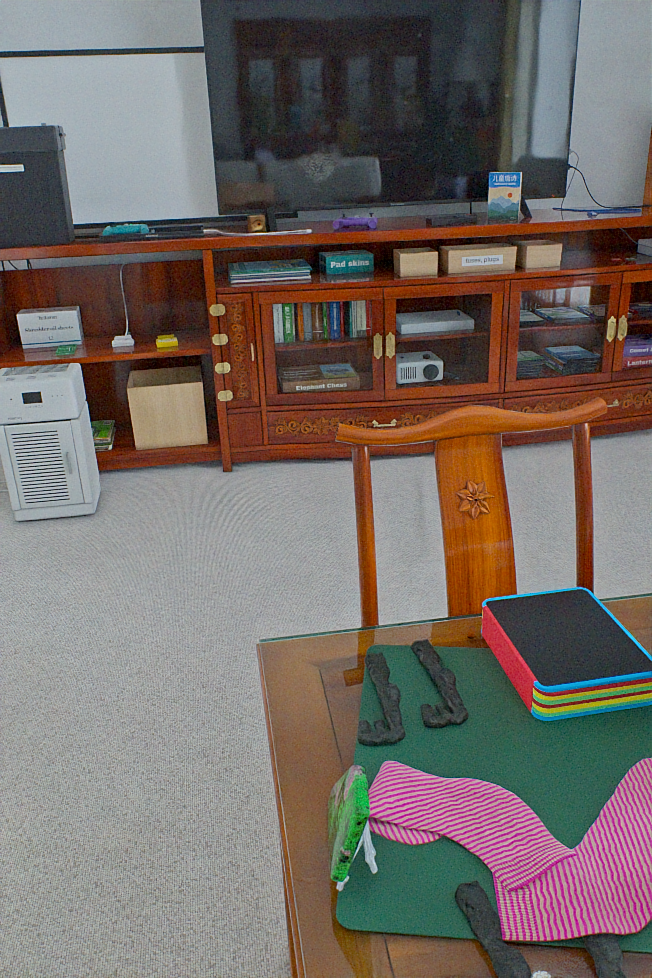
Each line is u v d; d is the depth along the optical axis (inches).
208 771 60.86
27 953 47.76
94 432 114.83
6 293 112.81
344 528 97.06
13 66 100.43
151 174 107.71
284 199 107.63
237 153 104.51
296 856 27.05
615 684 32.04
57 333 111.86
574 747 30.86
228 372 108.88
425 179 109.43
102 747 63.66
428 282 105.61
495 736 31.57
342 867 24.21
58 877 52.60
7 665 74.08
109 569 89.88
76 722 66.50
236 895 50.88
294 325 116.66
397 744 31.35
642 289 127.23
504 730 31.86
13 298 113.22
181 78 103.81
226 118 102.69
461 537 43.47
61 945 48.16
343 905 24.94
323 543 93.73
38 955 47.62
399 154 107.64
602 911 24.00
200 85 104.46
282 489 108.28
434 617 78.82
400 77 103.96
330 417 112.51
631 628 38.45
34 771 61.51
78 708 68.13
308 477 111.71
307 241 102.24
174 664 73.31
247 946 47.67
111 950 47.74
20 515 100.83
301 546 93.25
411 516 99.41
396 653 36.77
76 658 74.70
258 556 91.42
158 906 50.35
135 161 106.79
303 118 104.09
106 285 114.46
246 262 113.11
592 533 44.59
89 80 102.30
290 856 27.06
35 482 99.41
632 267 109.74
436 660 35.65
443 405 112.67
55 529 99.59
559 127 109.47
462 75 105.01
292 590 84.39
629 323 116.60
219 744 63.51
